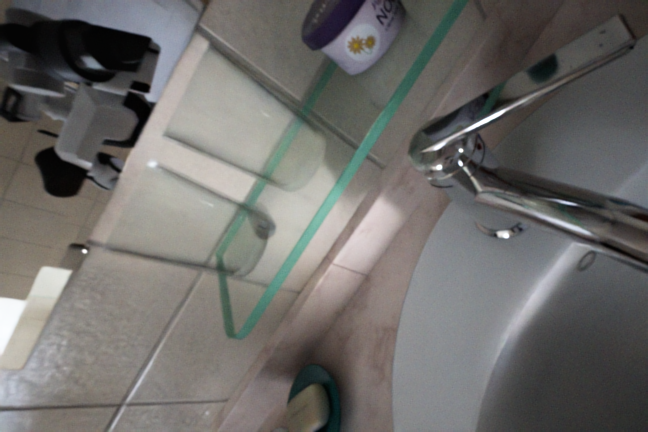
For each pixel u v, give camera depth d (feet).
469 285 0.829
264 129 0.829
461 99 1.023
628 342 0.881
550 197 0.485
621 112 0.714
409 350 0.889
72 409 0.956
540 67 0.427
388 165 1.076
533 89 0.424
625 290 0.900
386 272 1.166
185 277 0.925
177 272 0.905
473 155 0.559
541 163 0.810
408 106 1.014
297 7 0.730
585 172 0.722
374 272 1.214
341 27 0.517
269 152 0.865
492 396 0.735
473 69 0.987
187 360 1.080
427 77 0.996
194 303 0.983
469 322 0.790
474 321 0.782
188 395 1.163
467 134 0.515
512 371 0.779
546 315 0.796
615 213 0.403
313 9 0.610
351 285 1.209
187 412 1.204
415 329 0.901
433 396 0.786
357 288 1.236
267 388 1.267
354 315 1.205
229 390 1.259
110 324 0.884
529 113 0.969
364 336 1.124
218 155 0.804
